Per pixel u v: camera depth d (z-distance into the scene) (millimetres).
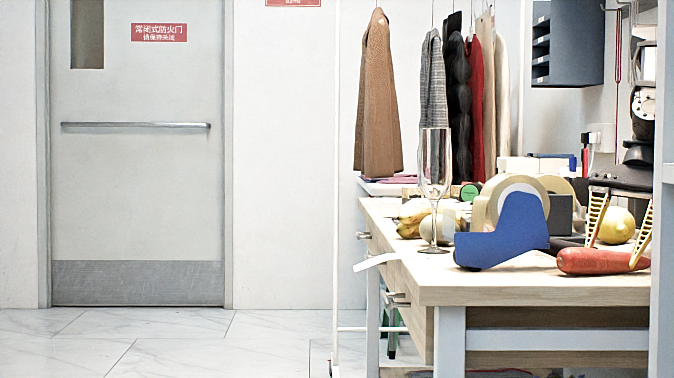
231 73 5069
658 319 1216
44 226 5087
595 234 1431
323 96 5101
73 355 4053
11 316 4902
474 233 1401
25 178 5079
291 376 3729
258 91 5089
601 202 1466
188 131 5143
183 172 5155
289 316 4961
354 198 5138
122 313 5008
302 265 5150
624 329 1339
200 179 5160
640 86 1555
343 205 5138
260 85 5087
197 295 5194
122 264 5172
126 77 5116
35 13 5020
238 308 5153
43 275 5102
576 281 1323
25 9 5028
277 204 5127
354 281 5164
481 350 1333
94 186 5145
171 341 4341
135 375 3725
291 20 5072
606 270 1378
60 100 5113
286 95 5095
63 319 4834
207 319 4864
